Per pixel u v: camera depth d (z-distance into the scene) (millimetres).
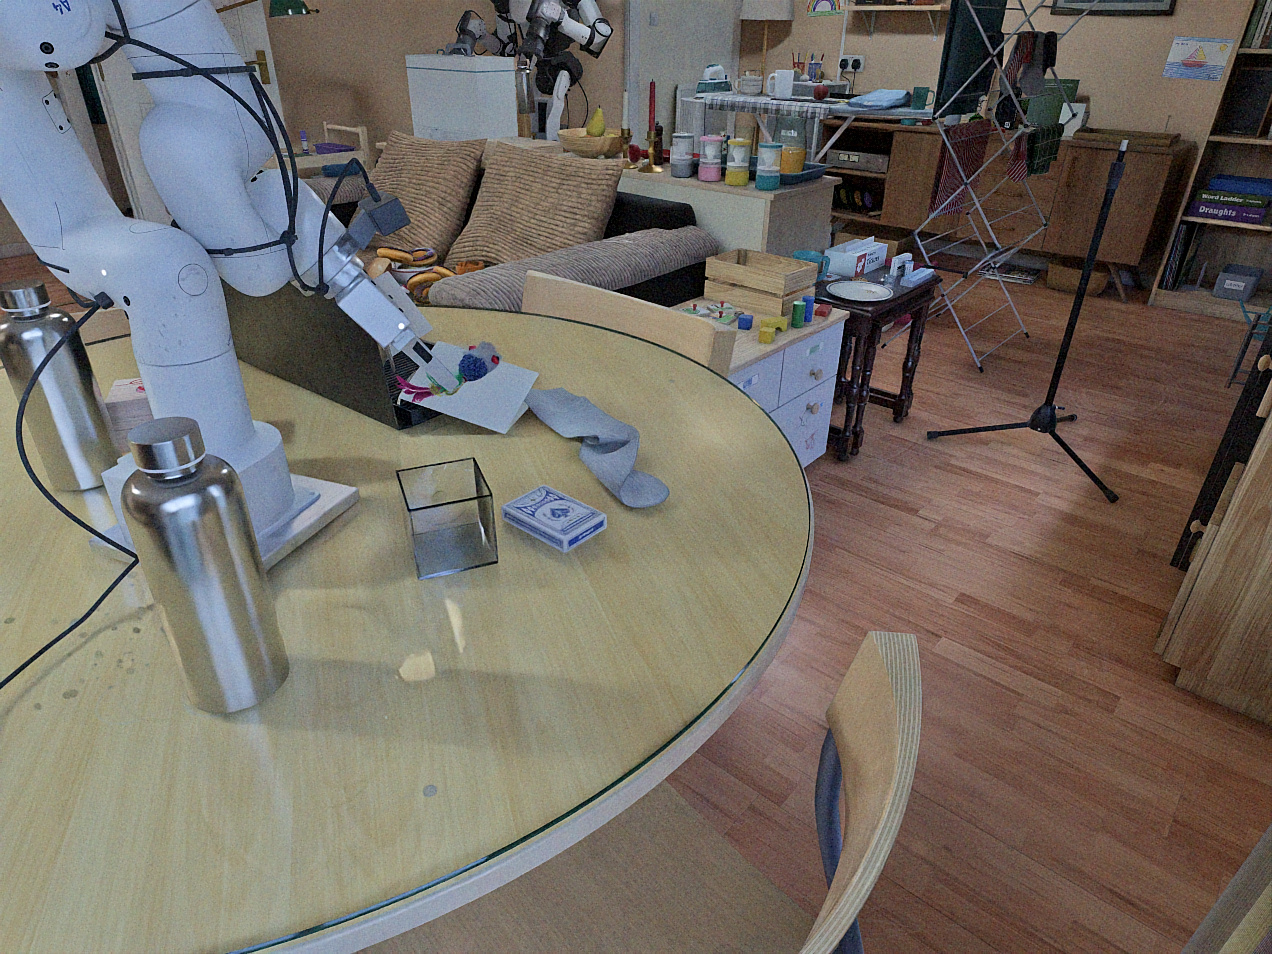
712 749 1529
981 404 2955
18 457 948
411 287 2339
